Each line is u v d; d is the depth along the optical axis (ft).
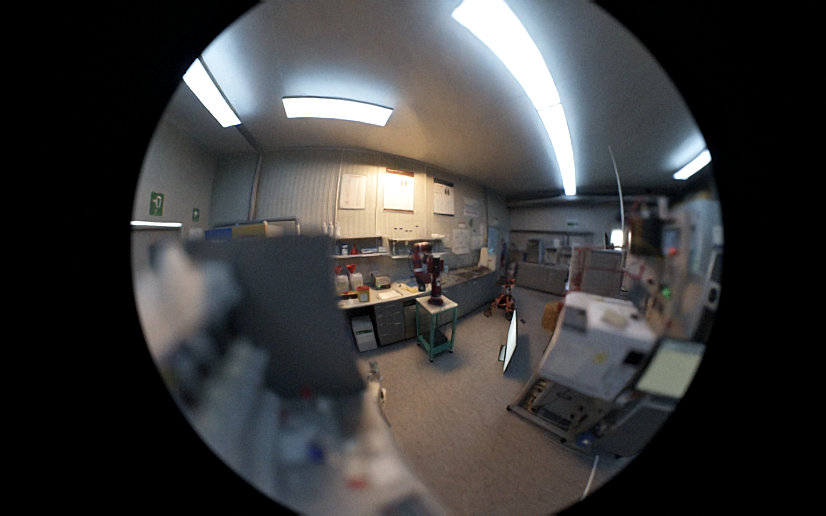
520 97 2.427
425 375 4.328
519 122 3.734
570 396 1.074
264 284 0.894
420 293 6.632
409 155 7.804
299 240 1.166
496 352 5.270
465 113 3.977
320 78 1.458
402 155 7.756
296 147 4.256
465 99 3.202
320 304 1.322
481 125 4.586
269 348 0.804
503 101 2.884
